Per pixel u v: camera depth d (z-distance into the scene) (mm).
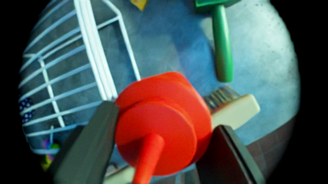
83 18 108
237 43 188
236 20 182
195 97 57
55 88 258
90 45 112
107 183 184
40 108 277
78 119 261
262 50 183
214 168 53
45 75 250
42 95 268
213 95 206
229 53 169
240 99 150
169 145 51
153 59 214
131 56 211
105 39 221
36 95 273
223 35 164
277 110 194
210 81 205
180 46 203
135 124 52
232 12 181
